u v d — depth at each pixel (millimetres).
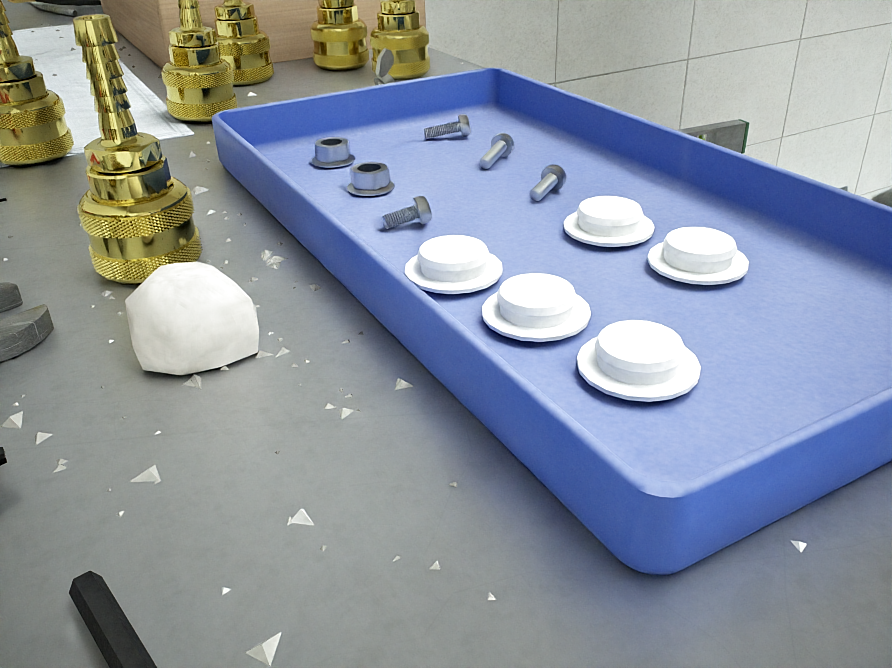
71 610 144
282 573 150
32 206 308
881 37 1774
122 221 237
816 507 161
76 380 206
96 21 220
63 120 352
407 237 269
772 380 193
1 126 335
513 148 344
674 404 186
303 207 253
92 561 153
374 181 297
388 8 444
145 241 242
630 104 1505
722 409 184
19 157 342
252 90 448
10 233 287
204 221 292
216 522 161
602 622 139
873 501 162
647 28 1447
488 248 260
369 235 271
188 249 253
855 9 1692
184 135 378
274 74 478
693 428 178
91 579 141
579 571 148
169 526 161
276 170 271
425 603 143
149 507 166
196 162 347
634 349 189
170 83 386
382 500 166
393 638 137
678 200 290
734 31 1552
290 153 345
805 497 155
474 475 172
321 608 143
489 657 133
